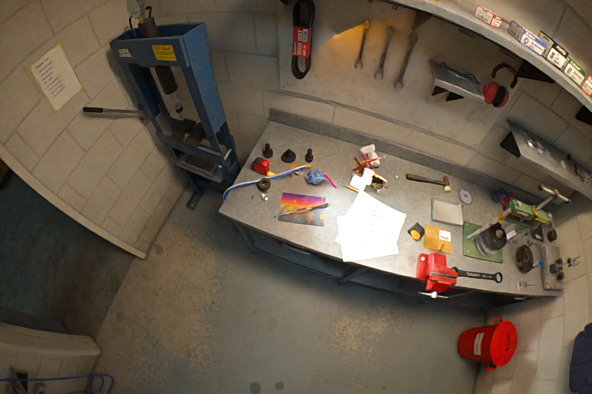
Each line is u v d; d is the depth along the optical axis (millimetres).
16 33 355
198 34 767
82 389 680
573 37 286
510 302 943
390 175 1143
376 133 1174
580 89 301
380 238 932
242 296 1526
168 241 1775
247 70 1172
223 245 1783
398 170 1162
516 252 769
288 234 960
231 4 881
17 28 350
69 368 647
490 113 753
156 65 842
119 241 1335
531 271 684
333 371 1154
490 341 786
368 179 1090
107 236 1212
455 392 840
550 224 824
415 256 866
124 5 899
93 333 1112
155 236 1782
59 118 744
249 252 1752
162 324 1317
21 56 426
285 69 1069
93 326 1155
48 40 544
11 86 418
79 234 1700
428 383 966
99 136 1051
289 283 1597
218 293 1530
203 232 1848
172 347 1210
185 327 1330
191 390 1005
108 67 974
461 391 827
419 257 850
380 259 874
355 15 741
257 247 1610
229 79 1275
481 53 603
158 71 925
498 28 432
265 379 1122
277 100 1270
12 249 1328
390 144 1168
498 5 443
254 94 1297
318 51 929
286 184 1119
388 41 750
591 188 440
